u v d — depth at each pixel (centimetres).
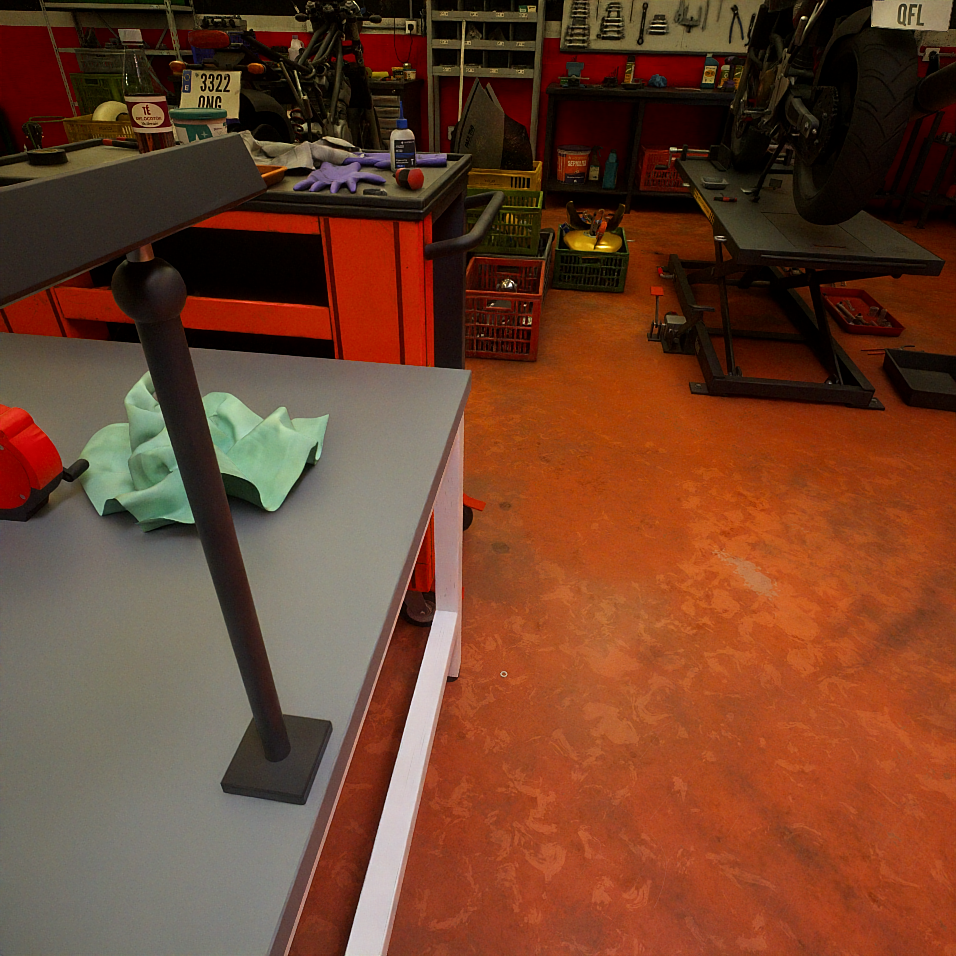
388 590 60.0
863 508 192.3
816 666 143.0
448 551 115.7
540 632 149.6
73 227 20.2
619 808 115.6
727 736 128.1
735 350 289.9
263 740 43.0
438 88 542.2
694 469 208.2
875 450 220.2
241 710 49.1
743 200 284.4
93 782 44.1
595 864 107.7
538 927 99.9
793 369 274.1
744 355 285.4
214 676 51.6
